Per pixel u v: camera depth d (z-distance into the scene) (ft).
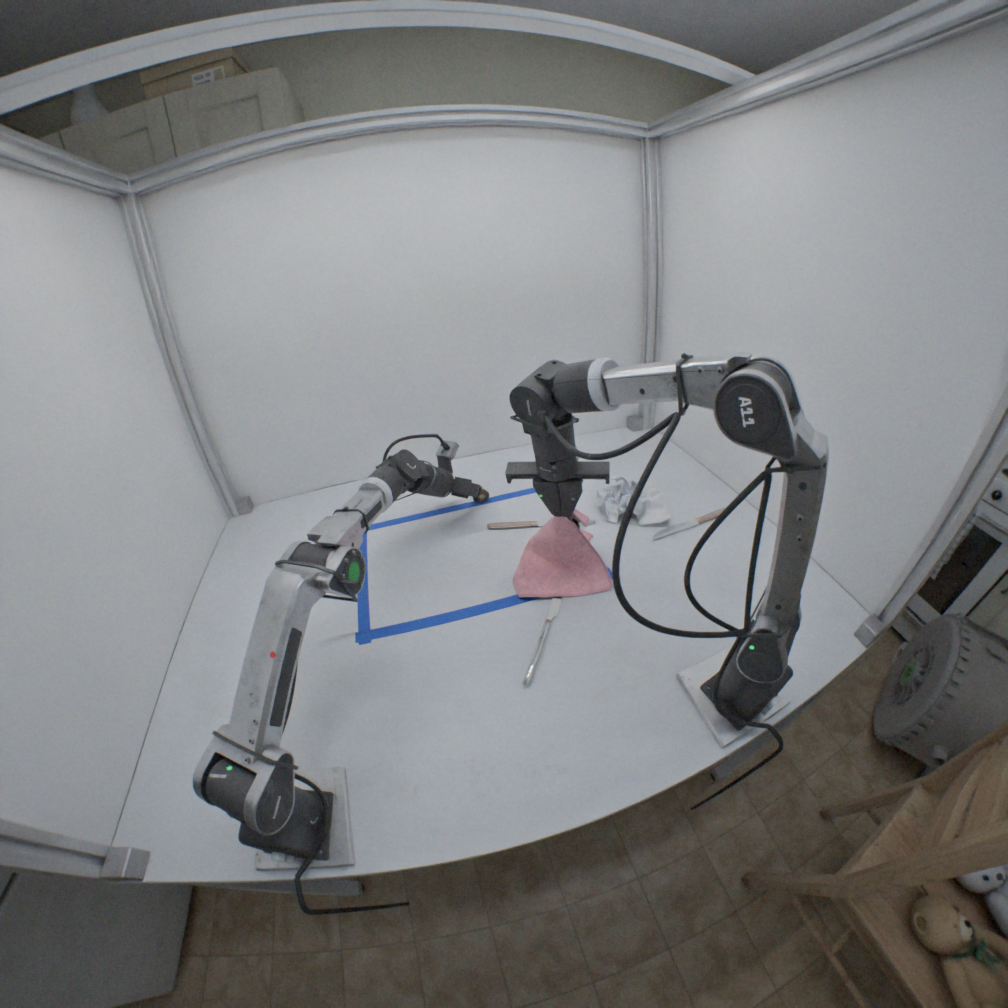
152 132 1.800
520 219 2.477
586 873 2.544
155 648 1.567
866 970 1.263
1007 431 0.751
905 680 2.717
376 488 1.835
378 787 1.234
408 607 2.084
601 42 1.078
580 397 1.294
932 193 0.785
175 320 2.042
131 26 1.345
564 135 2.125
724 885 2.180
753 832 2.535
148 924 1.440
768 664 1.093
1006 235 0.615
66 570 1.064
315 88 2.615
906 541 1.349
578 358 3.274
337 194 2.003
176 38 0.617
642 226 2.702
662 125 1.956
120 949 1.161
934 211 0.808
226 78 1.781
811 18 1.819
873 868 1.103
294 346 2.526
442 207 2.283
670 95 3.453
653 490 2.717
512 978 1.763
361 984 1.664
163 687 1.505
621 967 1.760
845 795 2.518
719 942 1.773
